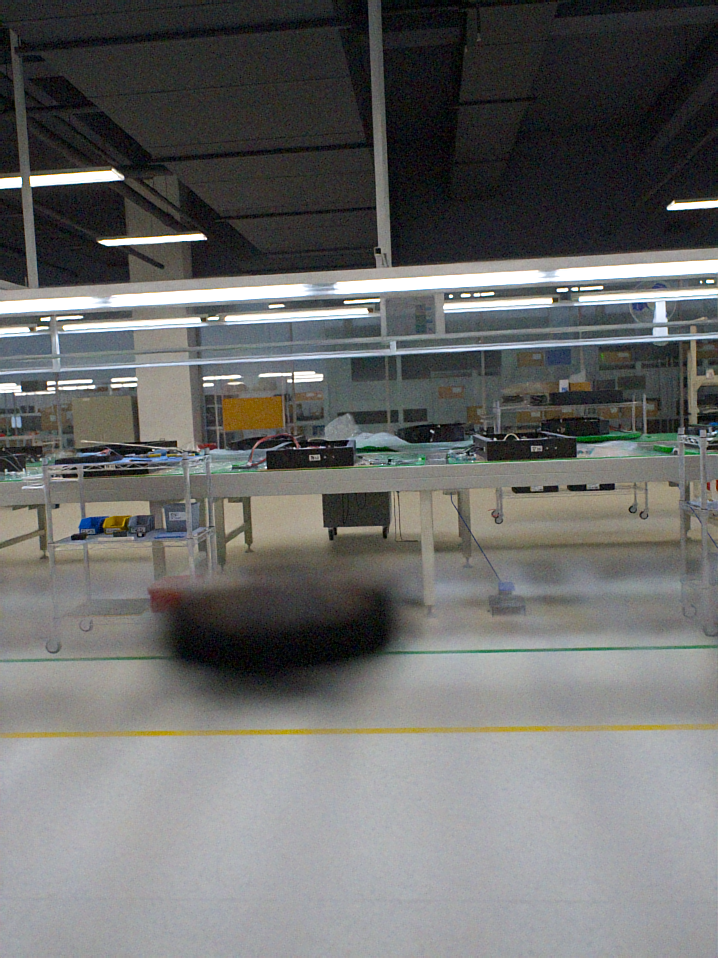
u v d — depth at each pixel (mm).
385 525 7178
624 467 4378
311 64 5616
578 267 4645
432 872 2091
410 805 2444
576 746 2802
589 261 4648
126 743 3003
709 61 10557
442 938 1832
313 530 7986
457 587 5268
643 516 7713
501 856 2150
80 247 12977
